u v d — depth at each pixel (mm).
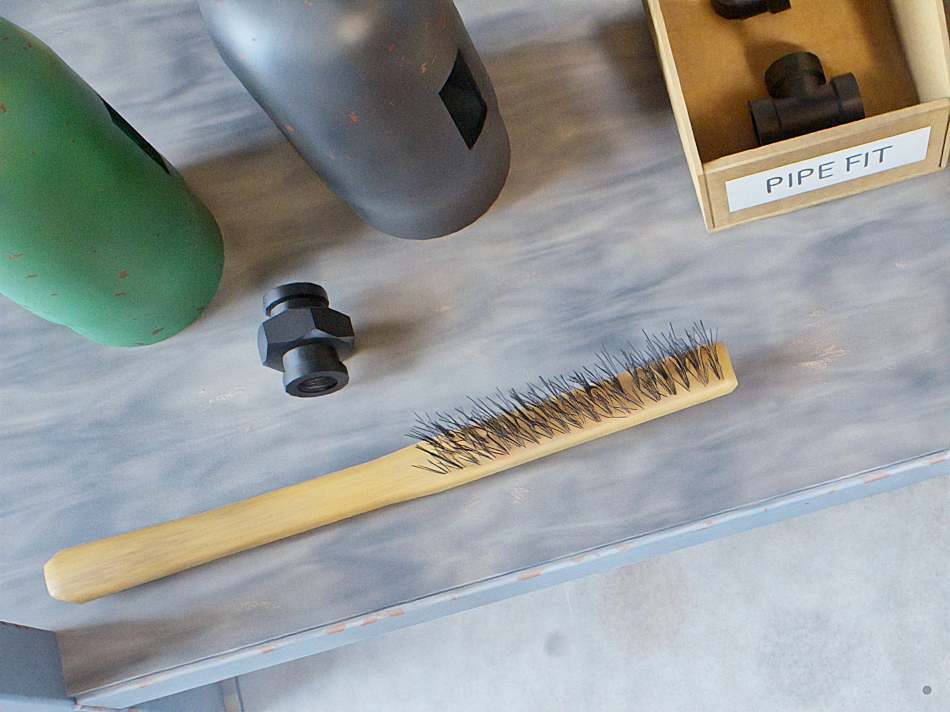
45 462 618
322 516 597
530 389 623
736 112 644
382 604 604
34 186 495
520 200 641
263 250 637
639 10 660
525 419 571
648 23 648
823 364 623
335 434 619
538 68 654
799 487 612
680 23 654
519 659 771
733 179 588
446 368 625
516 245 636
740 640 772
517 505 612
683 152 645
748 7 635
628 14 659
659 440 617
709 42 652
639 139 646
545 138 647
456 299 632
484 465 598
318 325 589
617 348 626
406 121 534
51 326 631
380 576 606
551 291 632
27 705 573
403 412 621
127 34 660
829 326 627
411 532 610
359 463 617
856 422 618
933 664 768
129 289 575
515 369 625
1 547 611
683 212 639
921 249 634
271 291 597
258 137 649
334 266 635
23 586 607
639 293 631
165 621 603
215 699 750
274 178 644
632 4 660
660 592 778
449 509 612
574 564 612
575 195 641
